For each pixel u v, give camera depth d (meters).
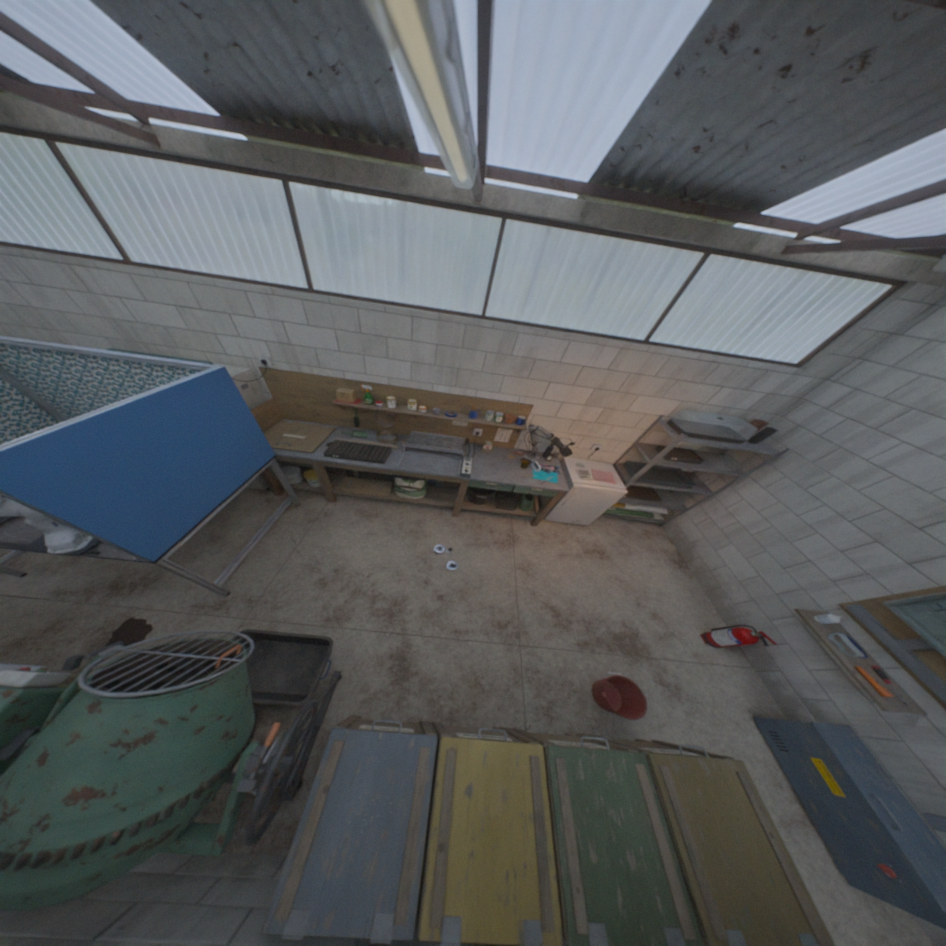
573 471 2.852
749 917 0.946
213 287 1.970
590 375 2.303
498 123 1.191
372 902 0.879
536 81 0.965
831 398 2.141
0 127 1.468
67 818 0.694
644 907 0.935
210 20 0.931
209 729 0.903
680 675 2.143
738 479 2.633
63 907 0.941
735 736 1.884
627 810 1.104
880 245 1.190
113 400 1.990
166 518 1.536
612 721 1.862
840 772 1.534
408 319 2.049
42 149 1.544
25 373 1.845
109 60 1.165
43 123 1.409
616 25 0.783
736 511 2.651
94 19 0.982
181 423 1.510
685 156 1.219
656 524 3.507
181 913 0.958
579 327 2.088
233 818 0.931
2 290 2.092
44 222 1.816
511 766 1.159
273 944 0.880
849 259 1.605
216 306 2.074
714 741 1.848
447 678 1.934
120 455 1.261
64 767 0.733
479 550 2.835
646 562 2.994
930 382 1.698
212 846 0.899
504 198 1.506
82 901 0.970
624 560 2.976
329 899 0.873
